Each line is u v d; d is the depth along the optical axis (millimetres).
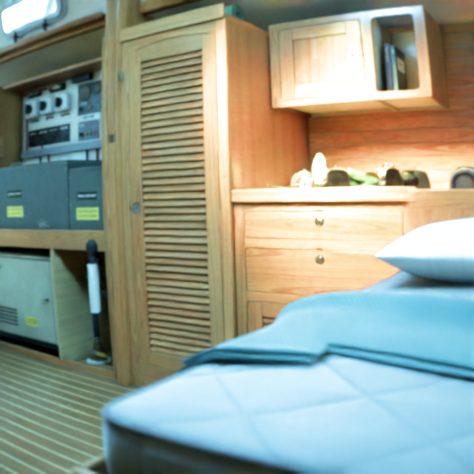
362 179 1877
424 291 1013
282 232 1768
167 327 2051
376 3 1893
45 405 1889
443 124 2032
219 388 546
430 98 1858
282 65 2014
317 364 605
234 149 1855
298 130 2251
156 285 2057
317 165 1999
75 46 2490
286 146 2165
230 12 1881
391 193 1558
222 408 493
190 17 1839
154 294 2061
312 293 1733
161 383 577
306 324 756
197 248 1933
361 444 402
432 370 543
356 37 1850
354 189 1617
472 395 475
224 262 1874
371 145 2199
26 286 2545
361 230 1630
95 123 2655
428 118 2062
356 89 1876
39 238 2379
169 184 1983
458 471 340
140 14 2119
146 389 557
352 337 670
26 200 2461
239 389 541
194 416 476
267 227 1795
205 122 1861
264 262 1813
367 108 2150
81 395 2013
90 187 2209
